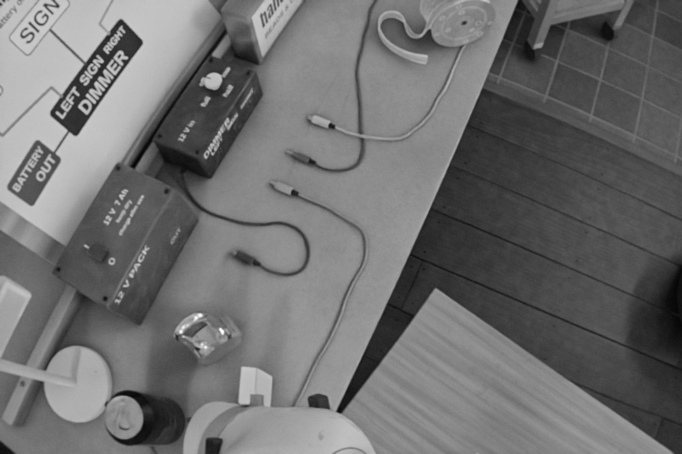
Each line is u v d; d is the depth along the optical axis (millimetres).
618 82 1682
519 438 673
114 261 589
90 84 667
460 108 768
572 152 1587
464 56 802
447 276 1460
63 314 642
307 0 853
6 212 603
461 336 727
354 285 679
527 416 683
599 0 1540
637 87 1674
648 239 1478
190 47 784
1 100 571
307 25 832
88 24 645
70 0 615
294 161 744
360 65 799
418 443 677
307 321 664
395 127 758
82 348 643
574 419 677
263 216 716
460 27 770
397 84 785
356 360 645
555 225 1504
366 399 701
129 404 514
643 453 652
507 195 1541
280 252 697
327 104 776
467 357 716
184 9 760
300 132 760
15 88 583
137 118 737
